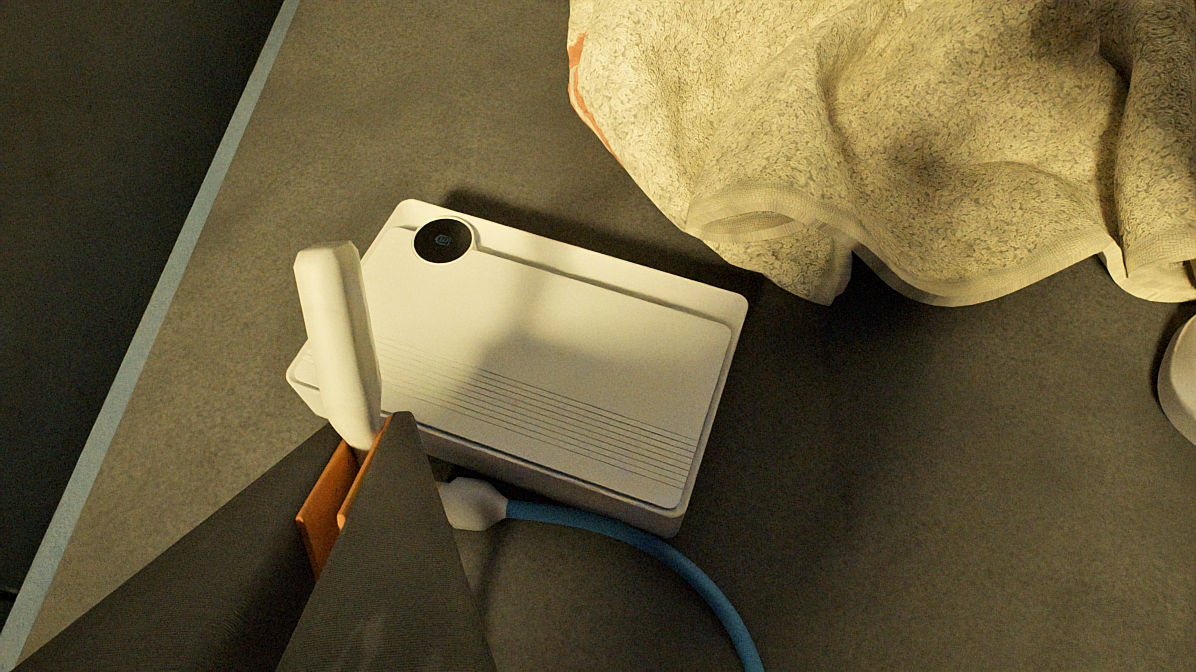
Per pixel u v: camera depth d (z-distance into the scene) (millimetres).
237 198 248
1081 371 214
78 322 265
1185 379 198
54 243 253
